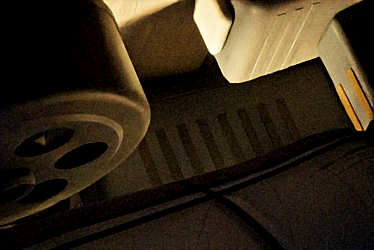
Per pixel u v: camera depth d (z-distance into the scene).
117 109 0.331
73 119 0.321
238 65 0.440
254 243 0.081
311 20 0.420
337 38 0.423
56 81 0.307
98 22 0.336
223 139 0.527
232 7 0.417
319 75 0.561
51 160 0.347
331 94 0.558
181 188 0.087
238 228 0.082
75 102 0.312
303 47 0.447
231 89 0.541
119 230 0.081
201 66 0.557
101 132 0.341
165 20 0.477
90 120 0.328
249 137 0.531
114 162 0.379
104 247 0.080
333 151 0.088
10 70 0.303
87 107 0.319
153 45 0.497
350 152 0.088
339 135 0.091
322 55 0.442
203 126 0.526
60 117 0.317
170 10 0.469
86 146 0.388
